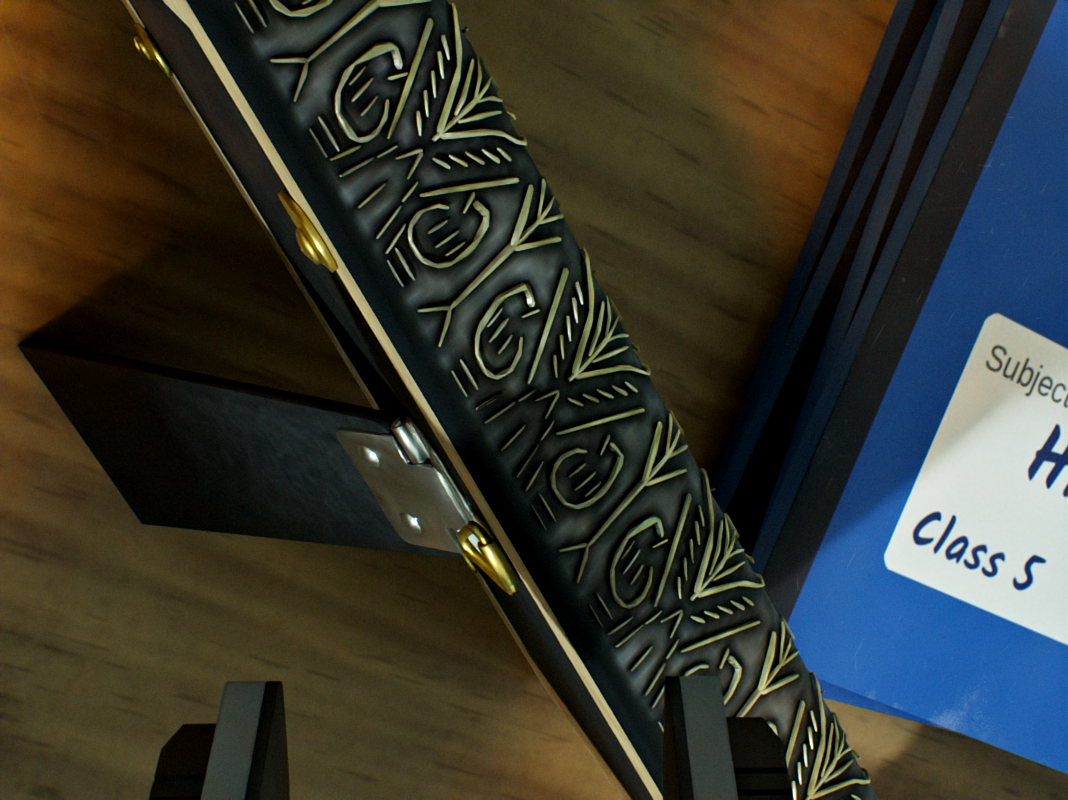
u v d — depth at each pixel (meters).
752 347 0.505
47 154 0.418
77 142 0.421
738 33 0.487
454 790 0.490
